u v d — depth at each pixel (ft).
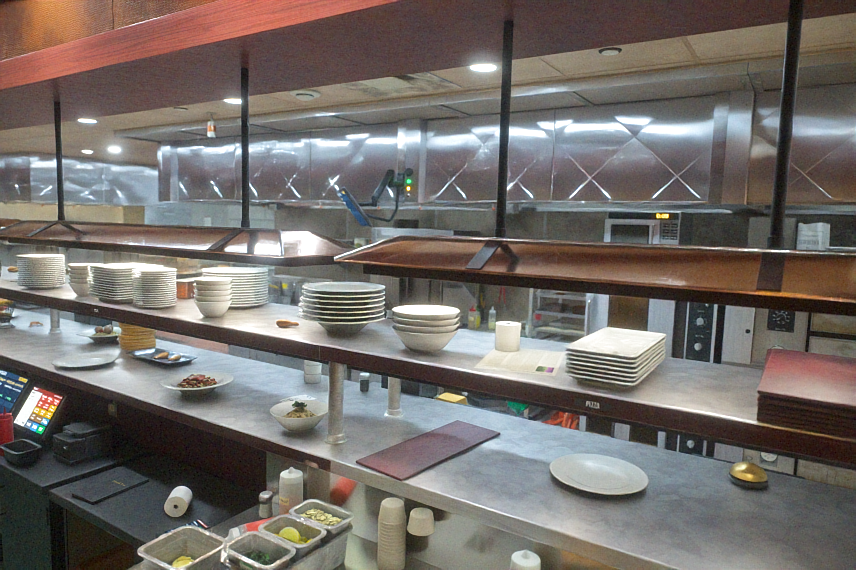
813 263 3.881
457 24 5.212
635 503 4.967
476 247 5.220
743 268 4.020
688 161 10.586
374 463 5.571
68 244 8.929
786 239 12.301
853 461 3.521
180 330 7.043
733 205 10.552
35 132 18.384
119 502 7.017
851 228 13.142
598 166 11.472
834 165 9.431
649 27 5.152
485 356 5.462
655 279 4.161
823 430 3.609
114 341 10.790
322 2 5.124
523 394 4.663
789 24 3.991
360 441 6.200
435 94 11.404
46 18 7.740
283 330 6.479
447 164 13.293
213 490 7.393
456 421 6.827
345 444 6.104
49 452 8.430
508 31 5.082
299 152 15.734
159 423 8.515
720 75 8.783
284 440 6.169
